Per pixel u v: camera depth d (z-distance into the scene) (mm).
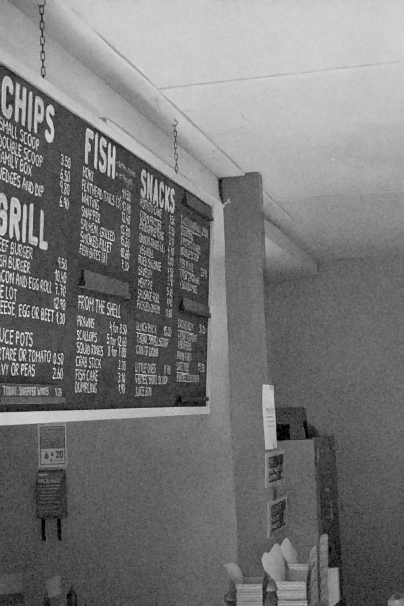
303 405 8405
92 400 3246
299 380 8431
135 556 7163
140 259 3688
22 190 2756
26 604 7308
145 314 3743
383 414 8254
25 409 2777
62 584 7262
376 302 8350
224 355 7154
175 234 4097
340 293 8422
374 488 8216
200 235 4451
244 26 3344
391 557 8137
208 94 4031
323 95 4103
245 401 5240
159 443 7200
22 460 7416
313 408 8384
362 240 7603
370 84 3989
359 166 5312
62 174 3013
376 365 8303
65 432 7358
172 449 7175
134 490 7209
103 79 3765
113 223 3422
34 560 7325
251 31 3390
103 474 7270
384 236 7468
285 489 7424
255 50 3568
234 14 3241
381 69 3819
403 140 4836
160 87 3923
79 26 3254
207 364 4557
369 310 8356
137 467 7219
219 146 4809
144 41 3441
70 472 7326
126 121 4017
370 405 8284
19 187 2738
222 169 5203
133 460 7231
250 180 5342
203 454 7123
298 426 7535
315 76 3868
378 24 3374
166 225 3983
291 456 7436
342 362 8366
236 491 5207
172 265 4060
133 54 3558
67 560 7271
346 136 4725
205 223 4529
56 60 3371
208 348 4562
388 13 3284
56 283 2973
